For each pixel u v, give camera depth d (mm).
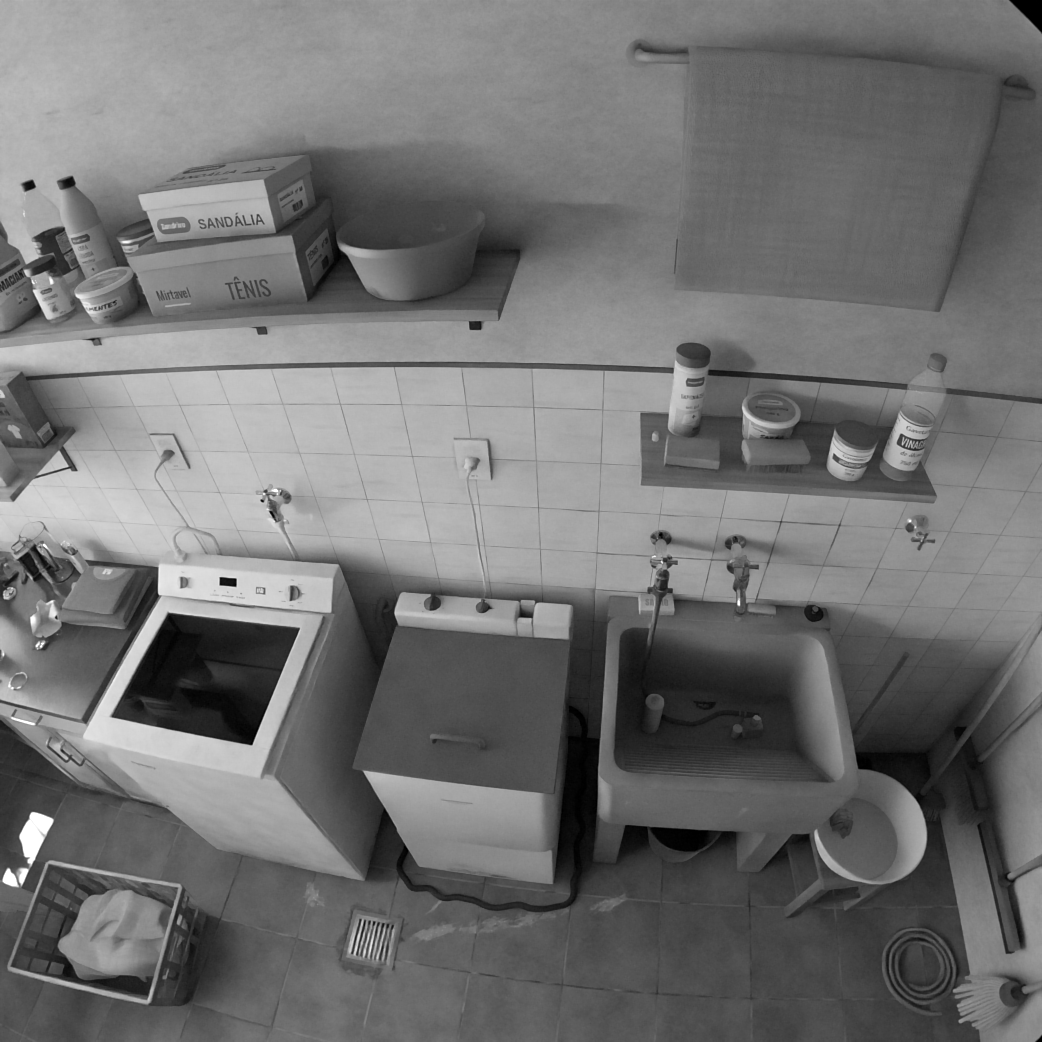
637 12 835
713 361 1255
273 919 2000
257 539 1874
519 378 1356
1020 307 1037
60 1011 1746
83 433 1662
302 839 1802
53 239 1137
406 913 2009
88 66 962
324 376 1422
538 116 976
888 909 1855
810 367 1224
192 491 1766
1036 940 1396
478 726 1564
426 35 900
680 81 900
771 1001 1711
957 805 1947
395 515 1711
